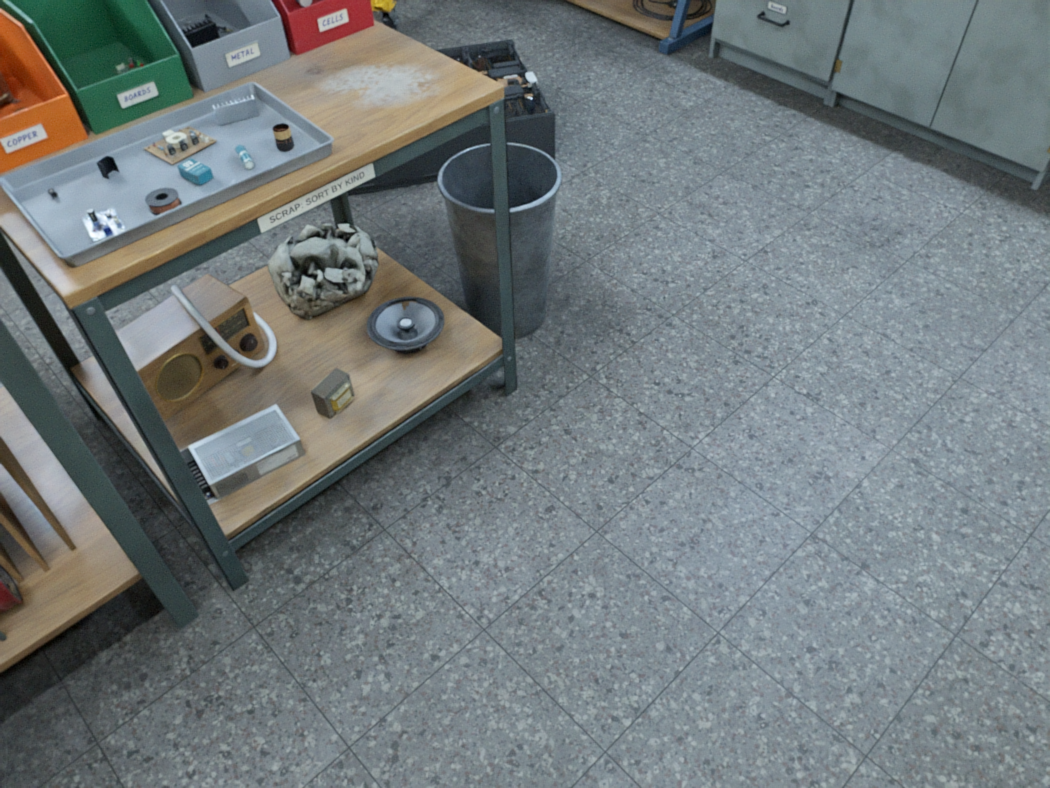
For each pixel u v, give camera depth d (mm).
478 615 1521
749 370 1925
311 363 1760
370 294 1907
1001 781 1311
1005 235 2245
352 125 1273
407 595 1552
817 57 2641
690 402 1862
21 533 1343
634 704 1405
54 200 1148
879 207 2341
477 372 1758
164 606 1449
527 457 1766
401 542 1630
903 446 1766
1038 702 1394
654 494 1695
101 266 1052
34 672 1464
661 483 1713
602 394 1883
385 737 1376
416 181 2454
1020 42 2192
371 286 1926
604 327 2032
